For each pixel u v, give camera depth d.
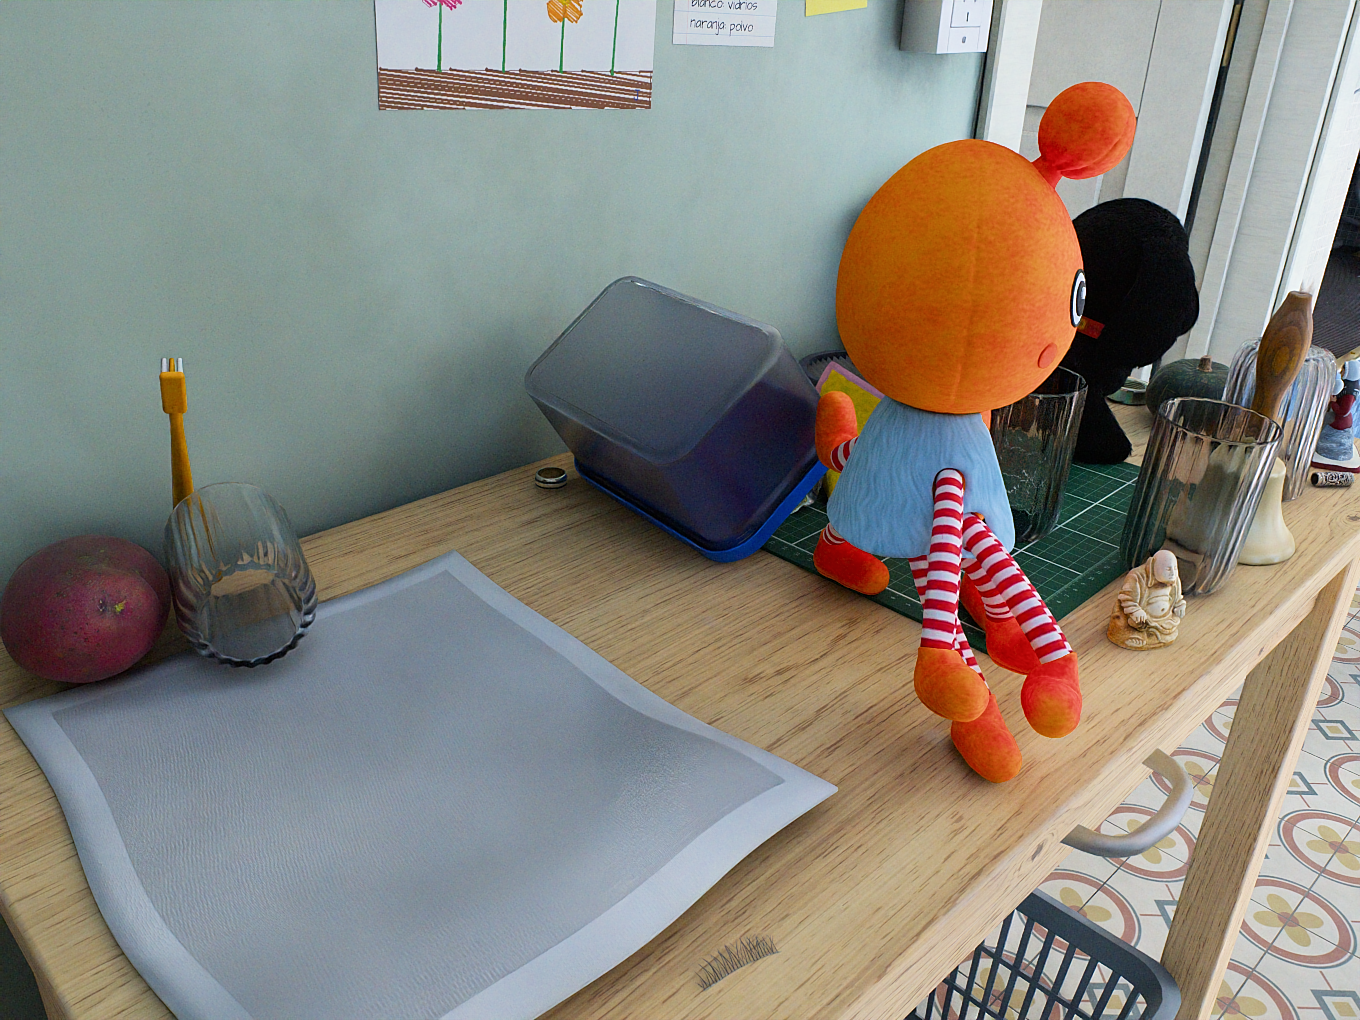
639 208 0.788
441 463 0.740
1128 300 0.741
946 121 1.016
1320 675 0.906
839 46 0.880
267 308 0.619
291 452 0.659
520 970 0.367
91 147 0.530
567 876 0.396
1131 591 0.578
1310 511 0.749
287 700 0.525
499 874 0.428
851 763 0.495
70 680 0.505
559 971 0.369
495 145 0.688
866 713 0.529
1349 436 0.815
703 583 0.636
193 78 0.552
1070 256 0.455
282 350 0.634
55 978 0.379
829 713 0.528
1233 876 0.989
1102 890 1.513
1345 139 1.821
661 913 0.392
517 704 0.527
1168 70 1.786
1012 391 0.467
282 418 0.648
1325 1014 1.341
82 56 0.515
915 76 0.961
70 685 0.530
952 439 0.492
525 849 0.415
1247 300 1.848
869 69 0.915
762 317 0.924
